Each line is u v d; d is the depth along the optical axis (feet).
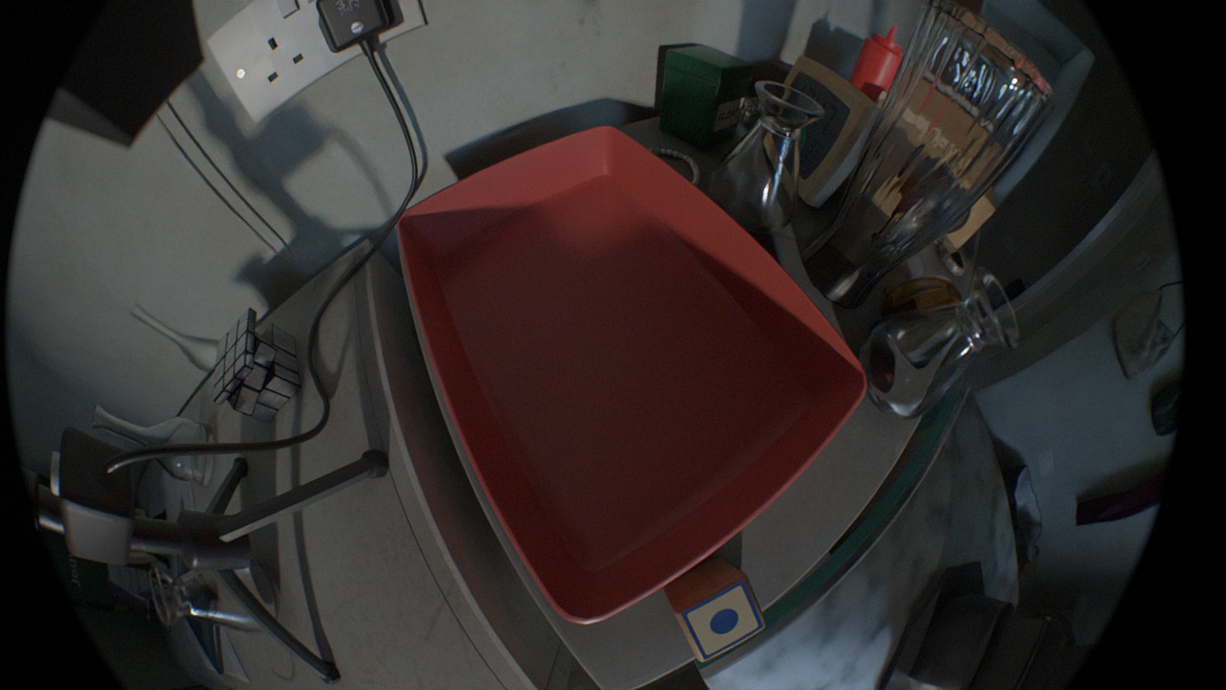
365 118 0.528
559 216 0.717
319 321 0.638
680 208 0.598
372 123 0.551
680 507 0.438
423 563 0.405
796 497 0.432
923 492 0.540
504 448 0.457
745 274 0.526
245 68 0.200
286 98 0.332
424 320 0.433
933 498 0.521
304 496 0.338
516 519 0.332
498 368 0.555
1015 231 2.132
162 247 0.255
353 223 0.735
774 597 0.354
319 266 0.751
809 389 0.486
